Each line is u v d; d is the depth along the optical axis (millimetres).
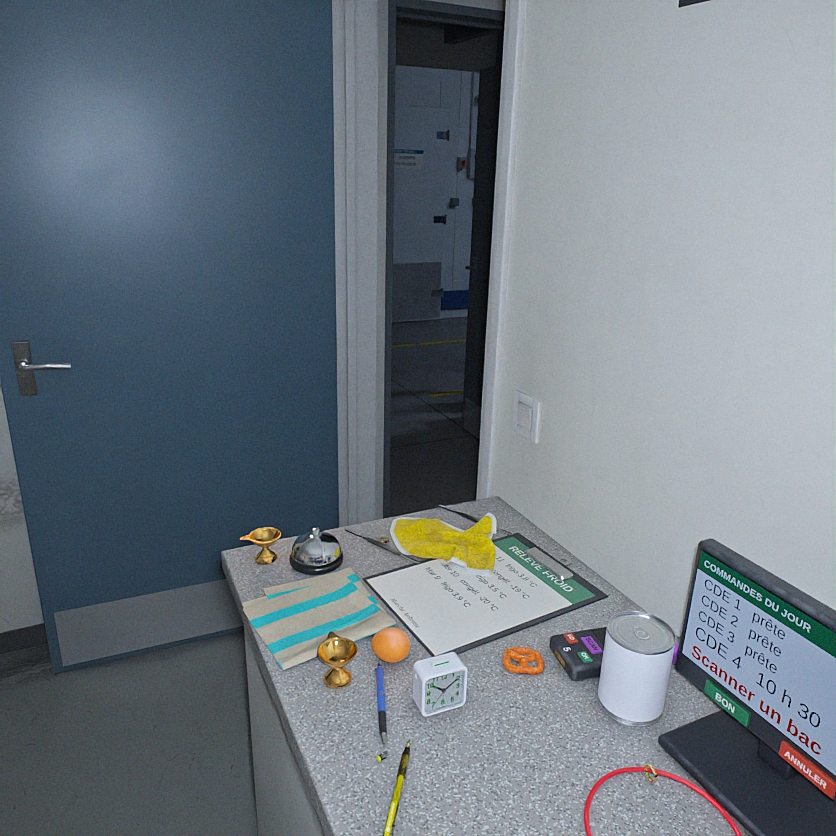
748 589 737
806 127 750
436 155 6907
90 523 2099
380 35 2310
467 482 3652
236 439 2201
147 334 1994
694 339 924
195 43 1814
